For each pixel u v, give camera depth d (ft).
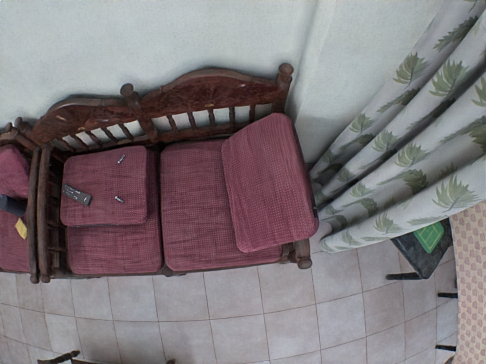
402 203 2.171
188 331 4.529
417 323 4.485
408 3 1.569
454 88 1.376
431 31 1.299
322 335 4.515
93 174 3.579
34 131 2.882
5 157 2.833
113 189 3.516
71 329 4.366
